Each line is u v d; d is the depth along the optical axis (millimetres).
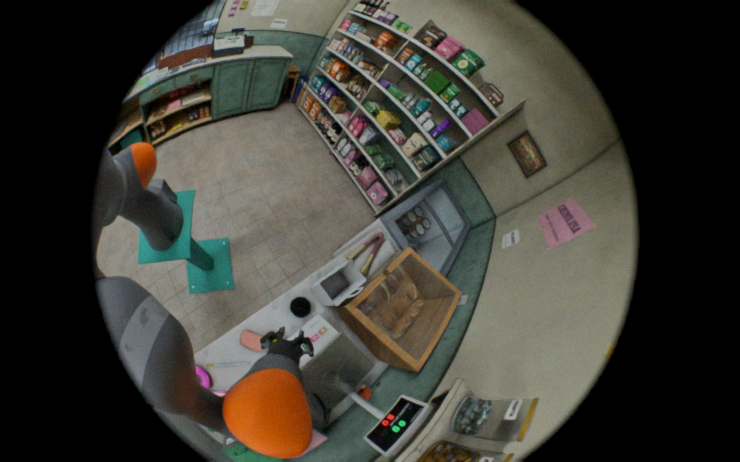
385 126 1568
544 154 883
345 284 789
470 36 698
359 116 1707
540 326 345
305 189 1848
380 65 1456
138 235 657
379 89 1468
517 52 512
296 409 139
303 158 1983
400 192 1892
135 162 127
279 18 845
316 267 1610
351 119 1762
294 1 655
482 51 744
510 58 609
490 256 1024
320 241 1728
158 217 322
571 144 615
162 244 380
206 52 571
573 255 395
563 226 565
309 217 1758
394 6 807
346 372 533
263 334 529
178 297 819
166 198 374
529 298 491
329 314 698
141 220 243
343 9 1073
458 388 265
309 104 2070
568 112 487
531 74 567
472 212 1664
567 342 197
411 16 838
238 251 1273
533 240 751
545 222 751
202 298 957
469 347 537
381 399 532
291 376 206
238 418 81
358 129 1775
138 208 220
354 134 1842
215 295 1035
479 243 1319
